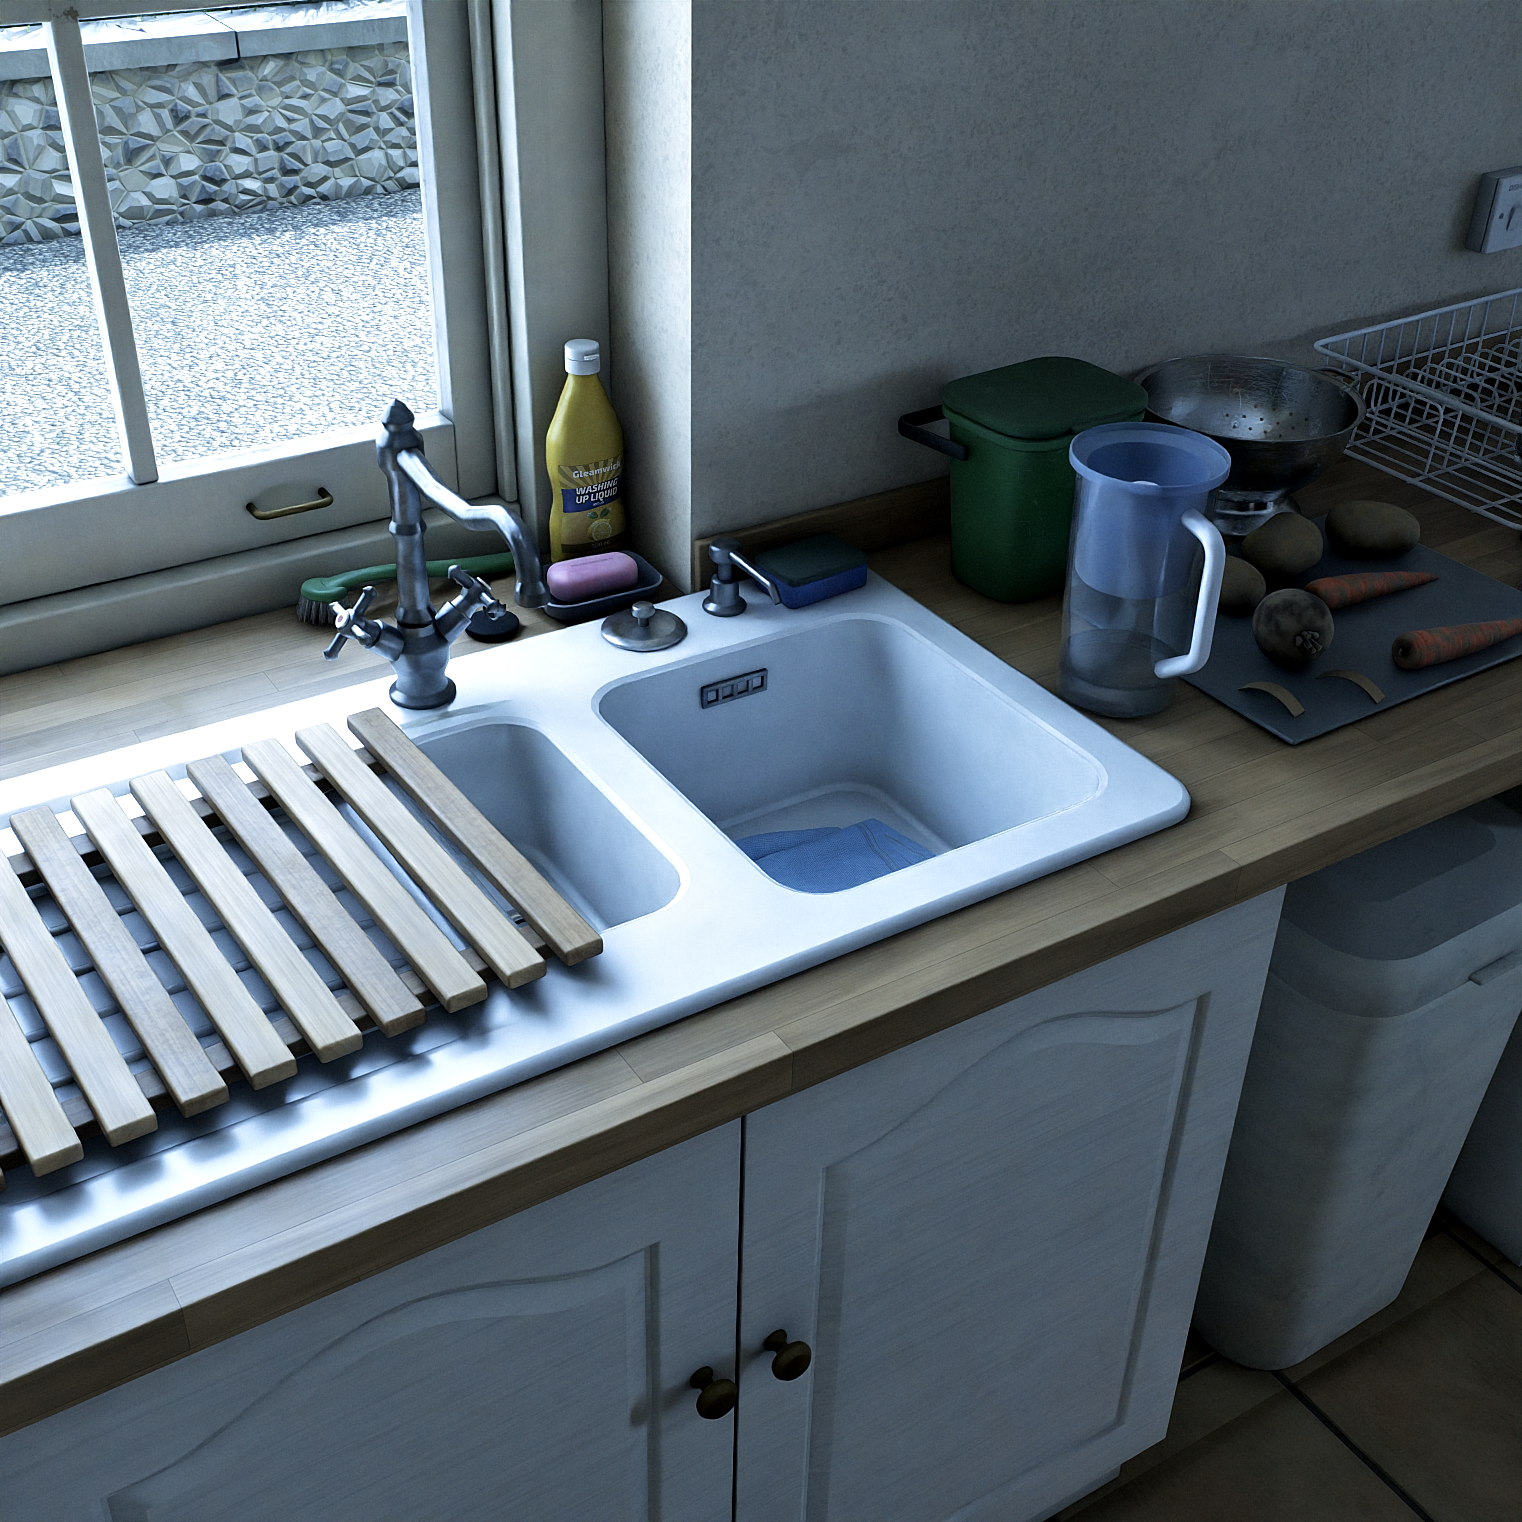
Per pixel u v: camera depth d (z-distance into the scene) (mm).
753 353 1692
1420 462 2088
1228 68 1839
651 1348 1359
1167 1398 1866
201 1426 1136
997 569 1768
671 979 1285
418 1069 1204
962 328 1813
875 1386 1548
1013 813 1640
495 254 1711
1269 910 1524
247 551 1749
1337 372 1985
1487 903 1827
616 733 1558
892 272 1734
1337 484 2034
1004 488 1714
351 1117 1166
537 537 1843
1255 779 1535
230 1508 1186
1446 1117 2006
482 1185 1139
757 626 1714
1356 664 1685
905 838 1749
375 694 1599
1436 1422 2084
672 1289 1330
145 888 1315
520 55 1596
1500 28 2023
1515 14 2025
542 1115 1187
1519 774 1598
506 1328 1250
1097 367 1791
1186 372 2000
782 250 1655
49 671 1644
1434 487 2031
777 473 1775
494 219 1693
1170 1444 2051
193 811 1396
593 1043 1234
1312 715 1609
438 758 1557
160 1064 1164
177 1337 1062
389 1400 1220
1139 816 1464
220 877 1328
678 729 1686
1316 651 1650
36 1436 1067
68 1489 1101
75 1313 1049
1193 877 1418
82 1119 1141
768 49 1552
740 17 1524
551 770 1560
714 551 1702
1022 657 1699
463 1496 1313
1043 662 1692
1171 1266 1734
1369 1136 1909
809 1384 1495
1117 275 1892
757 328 1681
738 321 1666
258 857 1350
